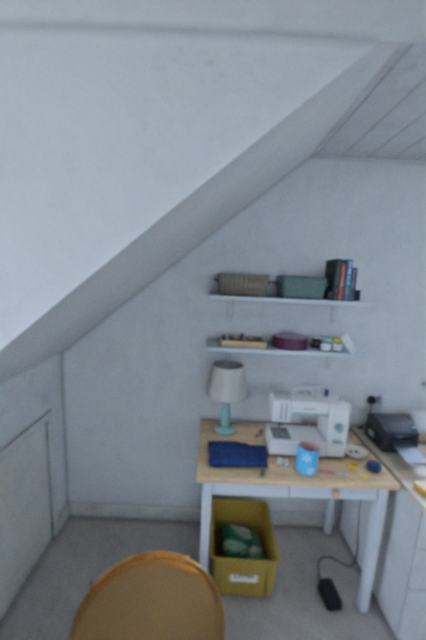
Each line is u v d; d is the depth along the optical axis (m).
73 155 0.734
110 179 0.743
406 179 1.630
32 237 0.766
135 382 1.820
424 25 0.641
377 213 1.659
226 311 1.749
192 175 0.741
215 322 1.760
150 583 1.197
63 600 1.436
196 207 0.916
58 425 1.795
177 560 1.303
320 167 1.622
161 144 0.730
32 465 1.538
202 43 0.694
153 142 0.729
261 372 1.807
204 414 1.851
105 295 1.166
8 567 1.366
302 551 1.768
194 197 0.802
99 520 1.927
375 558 1.387
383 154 1.555
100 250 0.771
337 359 1.792
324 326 1.761
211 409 1.845
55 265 0.777
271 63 0.700
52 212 0.756
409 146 1.449
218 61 0.700
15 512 1.408
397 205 1.651
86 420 1.861
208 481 1.293
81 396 1.836
